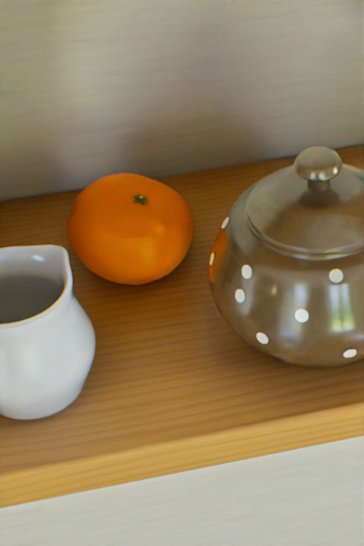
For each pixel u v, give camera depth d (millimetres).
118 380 675
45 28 716
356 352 644
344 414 660
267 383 672
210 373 678
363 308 629
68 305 623
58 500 992
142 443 644
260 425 652
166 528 1049
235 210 655
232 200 783
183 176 801
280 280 624
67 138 768
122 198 706
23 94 741
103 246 698
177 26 735
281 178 644
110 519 1023
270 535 1090
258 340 646
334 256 623
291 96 786
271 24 749
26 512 993
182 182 797
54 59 730
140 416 657
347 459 1044
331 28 760
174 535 1058
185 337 698
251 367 681
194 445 648
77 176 789
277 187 639
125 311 713
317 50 768
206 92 770
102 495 1001
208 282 730
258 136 801
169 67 752
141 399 665
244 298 637
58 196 788
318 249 621
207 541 1074
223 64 759
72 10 712
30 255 642
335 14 754
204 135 790
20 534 1009
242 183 795
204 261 743
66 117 758
